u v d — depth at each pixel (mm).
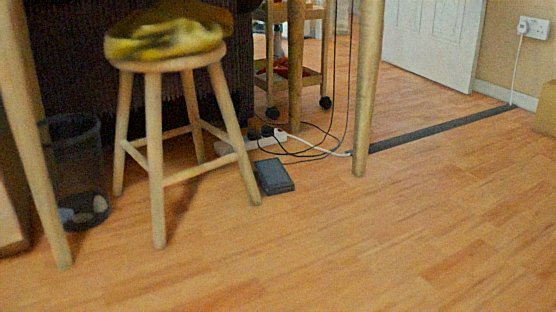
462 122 1711
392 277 895
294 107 1570
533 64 1814
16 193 945
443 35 2126
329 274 909
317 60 2682
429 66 2275
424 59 2302
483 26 2009
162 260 948
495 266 911
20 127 742
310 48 3015
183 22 888
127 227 1061
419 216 1106
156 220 966
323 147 1501
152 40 872
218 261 949
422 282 877
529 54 1820
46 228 847
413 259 947
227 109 1037
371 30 1093
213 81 1009
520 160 1402
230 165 1376
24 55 1029
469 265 919
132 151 1043
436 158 1420
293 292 860
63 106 1227
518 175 1303
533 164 1373
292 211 1135
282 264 940
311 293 857
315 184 1265
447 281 876
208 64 937
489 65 2034
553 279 860
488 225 1058
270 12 1537
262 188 1238
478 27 1898
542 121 1602
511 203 1152
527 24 1752
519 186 1239
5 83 698
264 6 1613
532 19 1734
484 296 828
